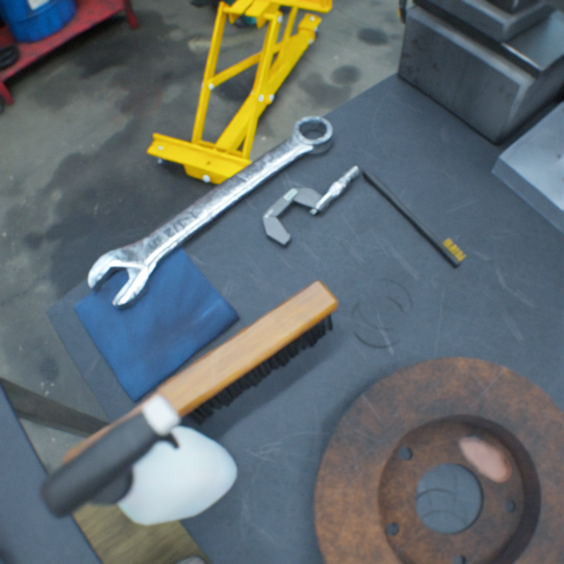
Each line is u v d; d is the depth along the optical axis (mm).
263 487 476
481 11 515
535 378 504
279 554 445
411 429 442
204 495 386
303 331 488
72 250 1543
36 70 2028
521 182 593
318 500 420
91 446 241
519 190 606
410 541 435
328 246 594
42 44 1882
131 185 1645
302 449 491
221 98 1808
